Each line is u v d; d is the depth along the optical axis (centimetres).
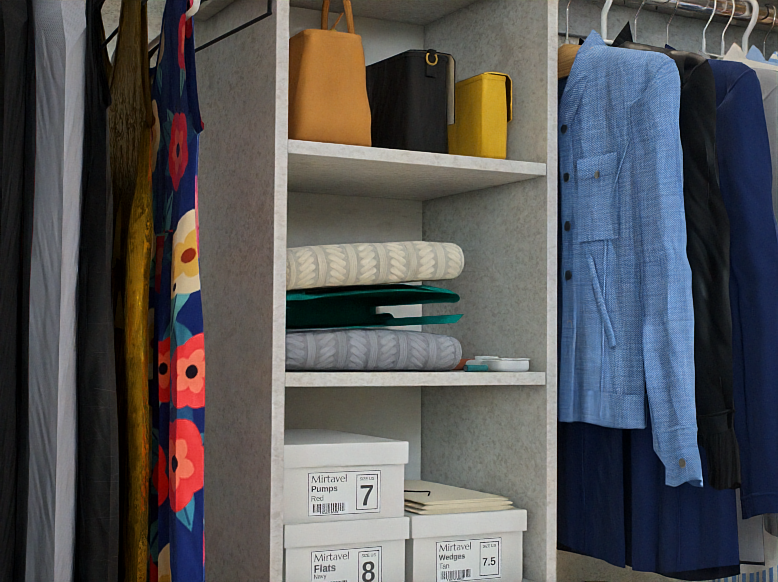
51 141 123.4
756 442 170.5
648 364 168.5
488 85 184.4
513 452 188.2
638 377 172.6
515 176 183.7
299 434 185.8
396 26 214.2
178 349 139.7
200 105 188.8
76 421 125.6
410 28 215.5
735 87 175.5
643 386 172.2
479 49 200.1
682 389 163.6
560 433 209.0
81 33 126.2
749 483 171.6
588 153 182.3
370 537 170.2
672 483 165.3
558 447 209.4
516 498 187.1
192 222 141.5
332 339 168.9
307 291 193.8
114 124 152.1
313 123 171.4
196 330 140.5
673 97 168.0
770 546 188.2
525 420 185.6
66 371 123.6
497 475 191.9
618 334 176.0
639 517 189.7
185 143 141.7
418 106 180.9
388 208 212.2
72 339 124.9
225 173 178.3
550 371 181.4
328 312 202.3
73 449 124.9
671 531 183.6
